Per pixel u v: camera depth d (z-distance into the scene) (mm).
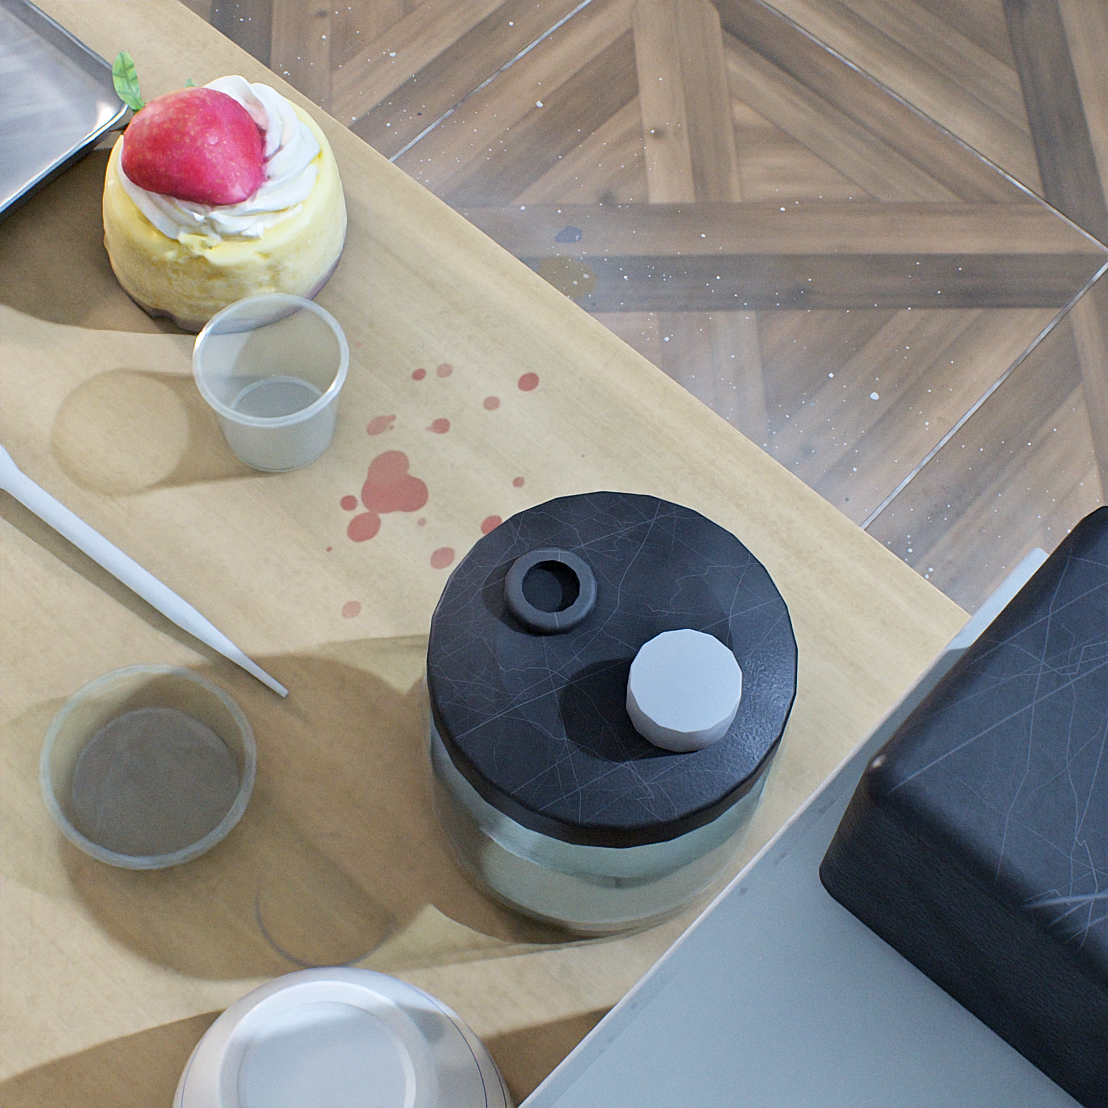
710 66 1773
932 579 1562
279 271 678
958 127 1755
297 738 633
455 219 720
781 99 1760
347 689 641
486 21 1788
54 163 709
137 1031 591
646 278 1673
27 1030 589
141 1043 589
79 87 739
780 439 1611
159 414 682
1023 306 1675
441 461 677
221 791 625
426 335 699
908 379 1640
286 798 625
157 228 667
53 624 647
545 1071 590
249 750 631
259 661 644
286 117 679
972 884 236
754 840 624
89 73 737
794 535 670
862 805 244
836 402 1628
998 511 1590
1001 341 1659
